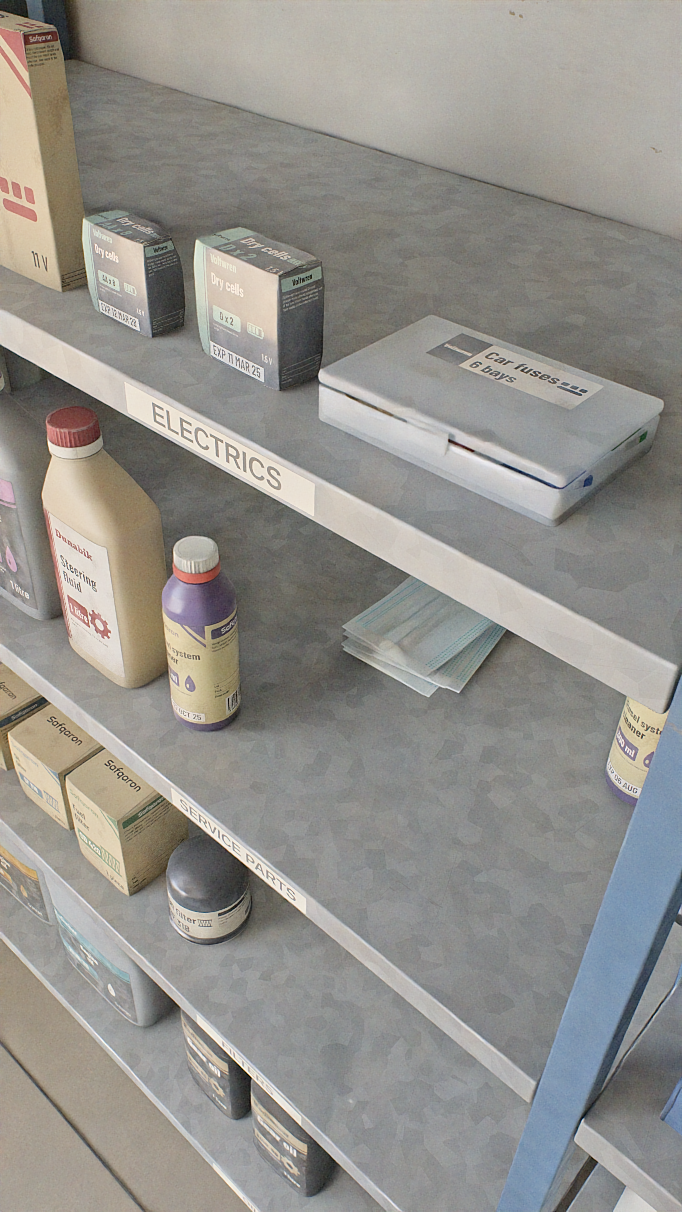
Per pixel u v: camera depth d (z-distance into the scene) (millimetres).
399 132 915
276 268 527
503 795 807
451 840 772
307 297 541
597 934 517
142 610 837
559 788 815
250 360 566
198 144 917
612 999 534
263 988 1058
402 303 663
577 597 433
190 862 1061
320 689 893
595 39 759
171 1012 1420
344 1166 947
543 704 888
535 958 698
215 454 548
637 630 417
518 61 808
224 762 824
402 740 849
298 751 836
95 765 1105
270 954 1088
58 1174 1373
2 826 1219
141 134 934
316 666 915
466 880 745
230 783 807
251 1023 1028
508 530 469
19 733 1180
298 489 513
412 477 502
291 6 932
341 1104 970
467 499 488
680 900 493
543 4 774
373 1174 923
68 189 624
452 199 825
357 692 891
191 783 806
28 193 626
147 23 1066
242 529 1074
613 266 724
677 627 420
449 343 551
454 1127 957
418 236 758
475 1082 990
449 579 467
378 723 863
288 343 547
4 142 618
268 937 1104
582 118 794
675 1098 598
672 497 495
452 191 840
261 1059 1001
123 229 590
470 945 704
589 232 776
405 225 775
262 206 797
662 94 745
